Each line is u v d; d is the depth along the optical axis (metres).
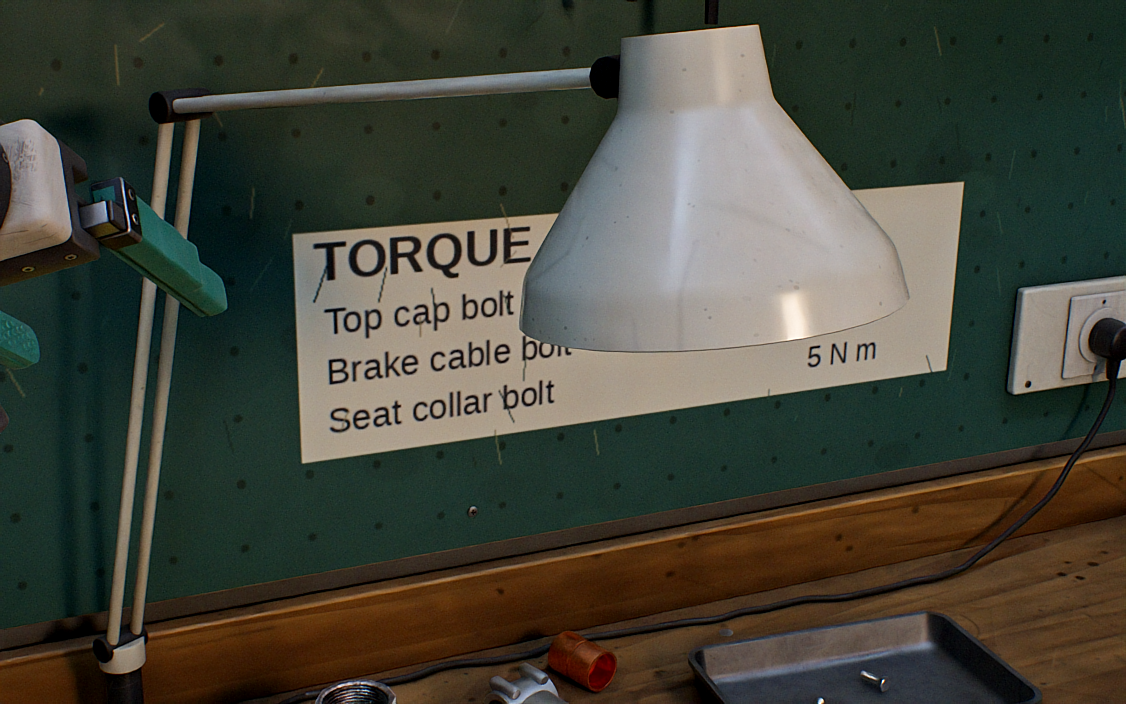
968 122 1.192
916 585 1.243
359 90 0.678
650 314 0.523
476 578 1.099
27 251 0.460
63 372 0.930
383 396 1.031
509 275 1.049
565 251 0.558
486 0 0.985
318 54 0.945
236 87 0.928
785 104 1.111
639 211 0.539
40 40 0.871
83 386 0.938
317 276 0.986
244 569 1.021
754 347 1.160
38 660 0.969
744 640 1.083
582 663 1.055
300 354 0.996
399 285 1.014
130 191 0.494
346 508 1.043
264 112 0.940
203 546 1.003
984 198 1.221
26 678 0.968
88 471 0.954
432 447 1.059
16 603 0.957
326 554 1.046
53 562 0.961
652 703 1.050
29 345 0.587
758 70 0.560
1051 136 1.234
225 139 0.934
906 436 1.256
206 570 1.009
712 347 0.517
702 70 0.548
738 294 0.517
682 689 1.069
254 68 0.930
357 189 0.982
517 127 1.020
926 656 1.119
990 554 1.306
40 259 0.470
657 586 1.176
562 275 0.552
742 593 1.216
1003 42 1.185
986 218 1.228
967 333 1.254
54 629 0.999
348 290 0.998
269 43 0.930
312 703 1.043
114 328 0.936
